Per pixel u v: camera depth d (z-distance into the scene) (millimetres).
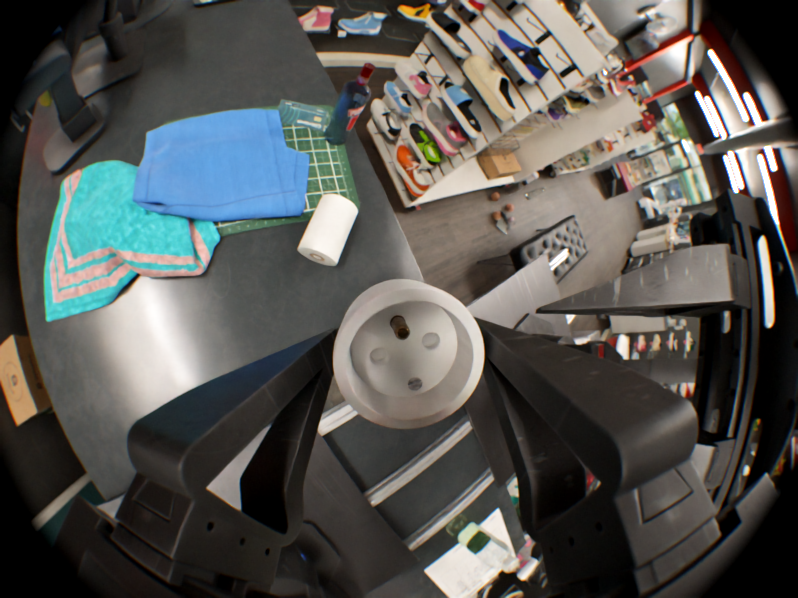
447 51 814
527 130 1635
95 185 183
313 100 377
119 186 195
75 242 176
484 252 1971
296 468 63
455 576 384
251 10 324
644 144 2229
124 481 179
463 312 78
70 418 154
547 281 556
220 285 293
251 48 327
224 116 295
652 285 62
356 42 1481
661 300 59
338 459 331
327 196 323
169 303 258
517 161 1975
